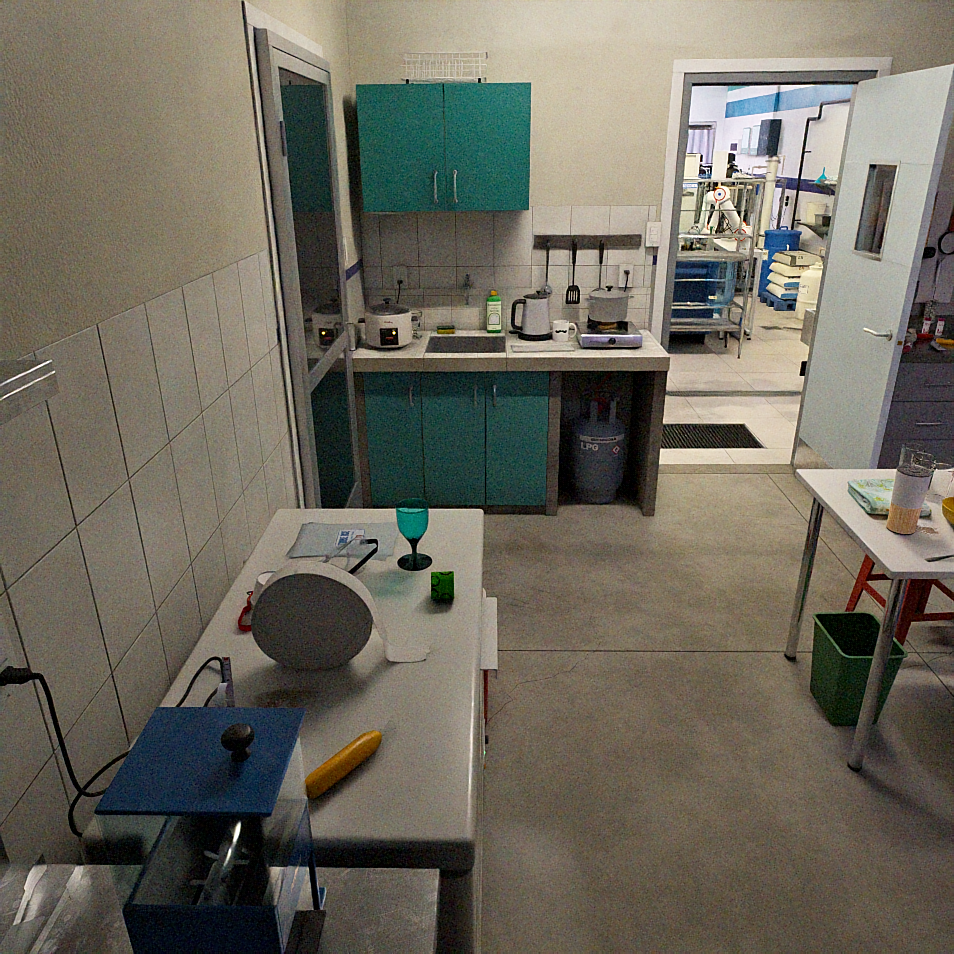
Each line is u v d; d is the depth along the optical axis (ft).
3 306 3.568
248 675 4.761
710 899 6.429
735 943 6.072
